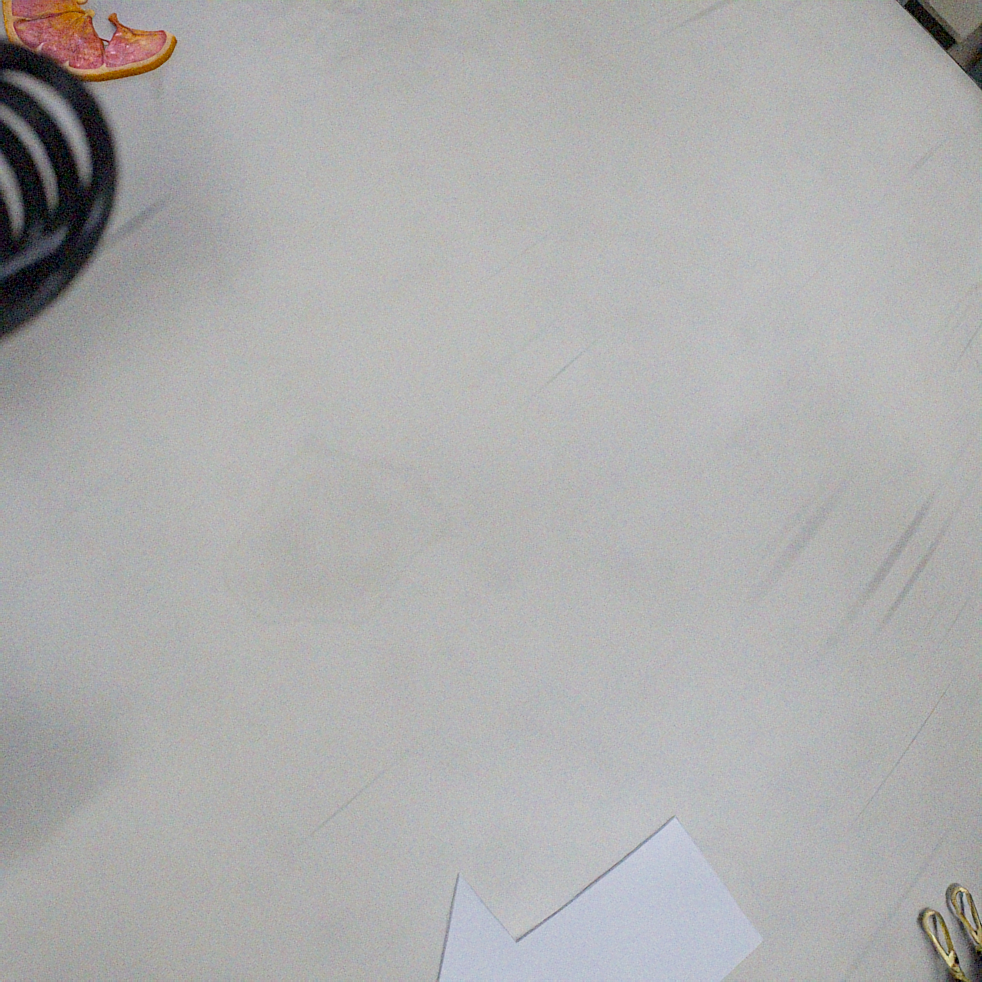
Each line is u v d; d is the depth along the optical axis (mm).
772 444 246
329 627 209
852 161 286
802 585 237
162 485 208
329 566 212
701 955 204
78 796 185
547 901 202
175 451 211
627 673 221
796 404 252
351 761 202
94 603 198
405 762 204
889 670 237
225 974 181
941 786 232
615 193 257
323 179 238
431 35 260
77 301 215
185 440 212
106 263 219
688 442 240
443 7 264
